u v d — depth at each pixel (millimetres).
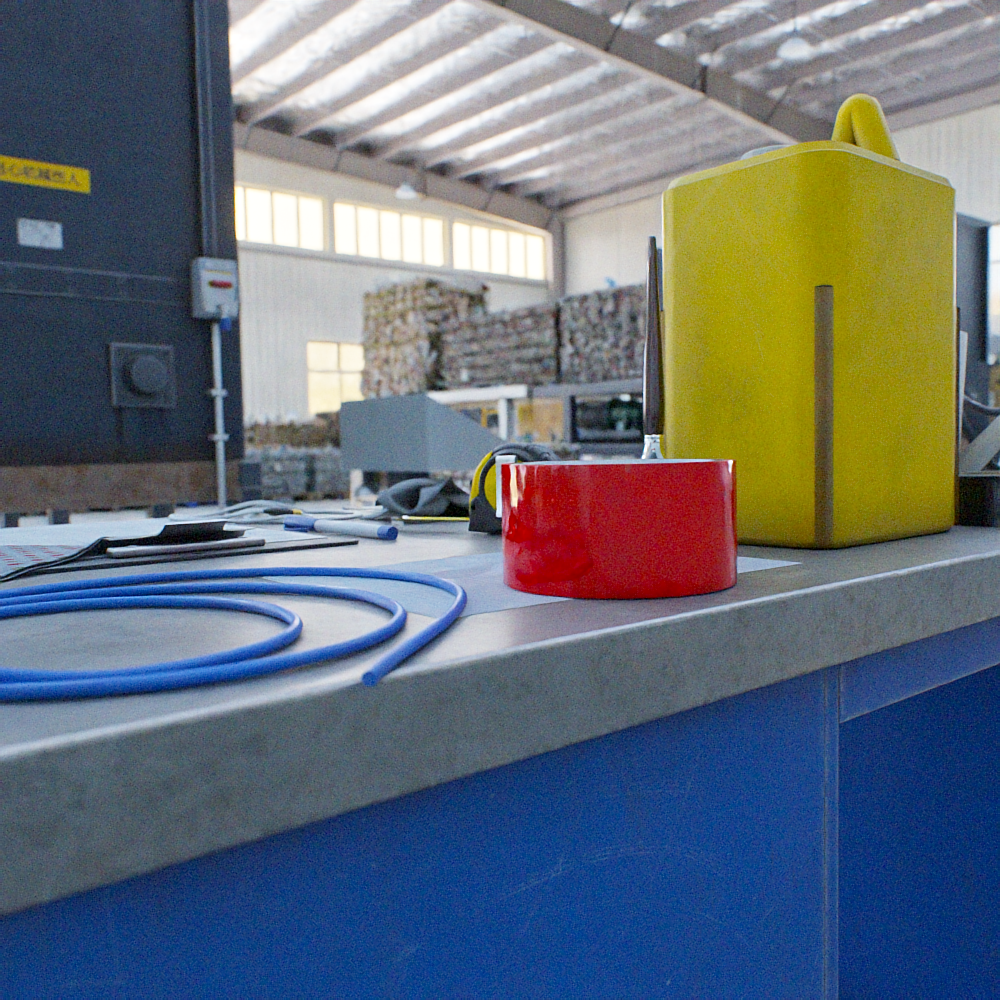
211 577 508
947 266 662
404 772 296
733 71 19706
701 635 389
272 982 292
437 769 305
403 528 799
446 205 27273
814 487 585
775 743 460
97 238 3032
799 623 435
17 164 2876
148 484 3162
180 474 3230
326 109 22539
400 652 301
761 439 608
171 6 3158
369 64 20161
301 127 23466
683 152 25278
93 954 257
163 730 247
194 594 456
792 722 469
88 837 236
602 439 9181
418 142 24068
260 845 288
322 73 20257
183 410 3229
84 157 2999
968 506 722
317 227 25031
